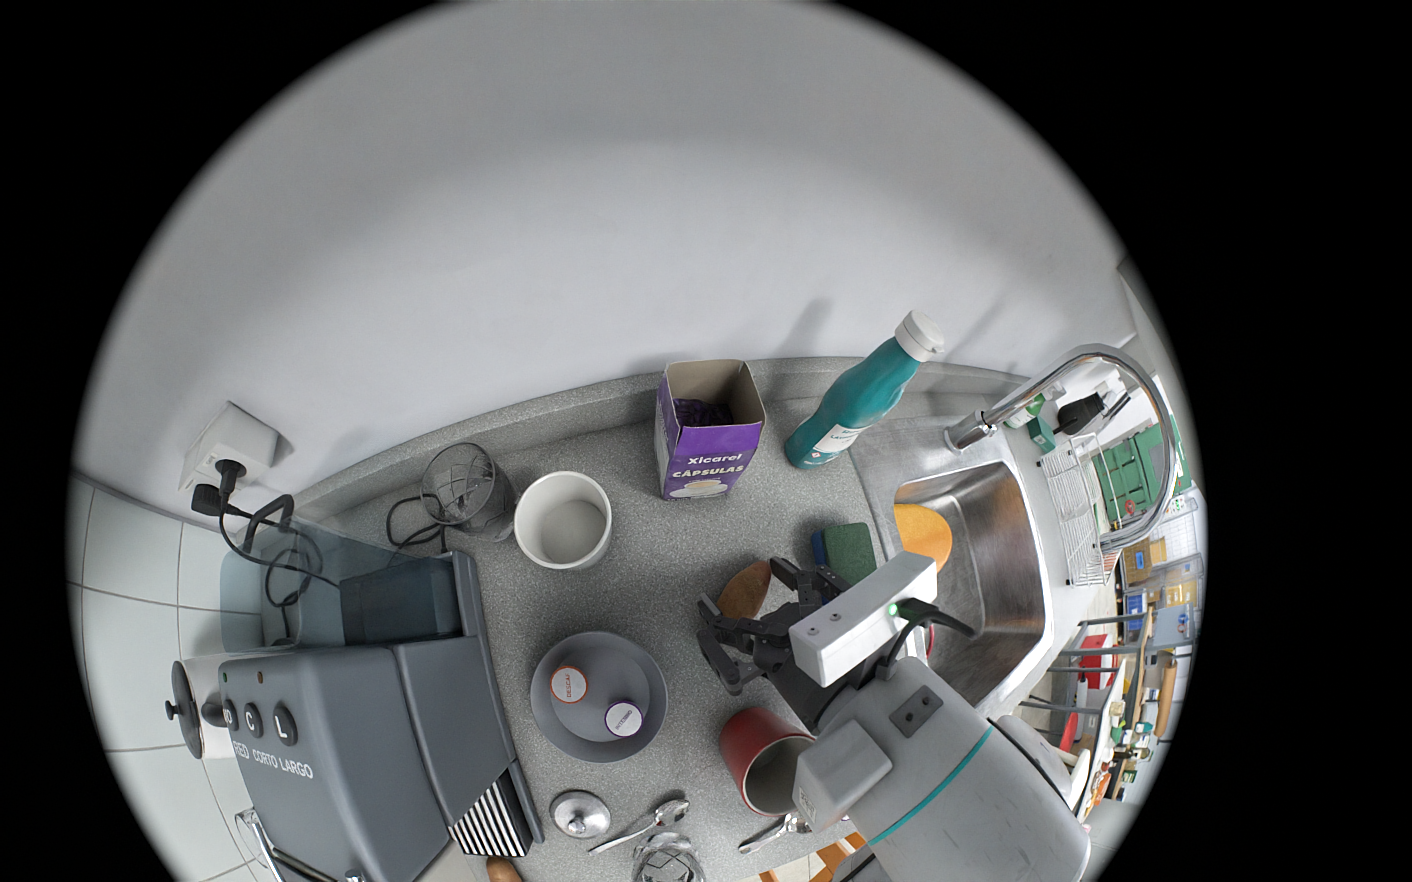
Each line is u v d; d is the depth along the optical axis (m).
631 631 0.331
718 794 0.292
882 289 0.220
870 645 0.128
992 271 0.147
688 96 0.068
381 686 0.153
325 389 0.197
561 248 0.167
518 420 0.316
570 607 0.336
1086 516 0.326
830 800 0.105
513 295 0.195
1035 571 0.340
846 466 0.366
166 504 0.142
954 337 0.281
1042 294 0.134
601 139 0.095
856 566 0.309
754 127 0.086
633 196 0.137
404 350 0.204
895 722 0.119
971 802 0.066
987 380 0.351
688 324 0.266
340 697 0.118
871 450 0.369
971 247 0.130
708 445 0.239
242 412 0.151
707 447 0.241
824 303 0.247
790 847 0.271
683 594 0.338
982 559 0.480
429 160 0.076
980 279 0.166
